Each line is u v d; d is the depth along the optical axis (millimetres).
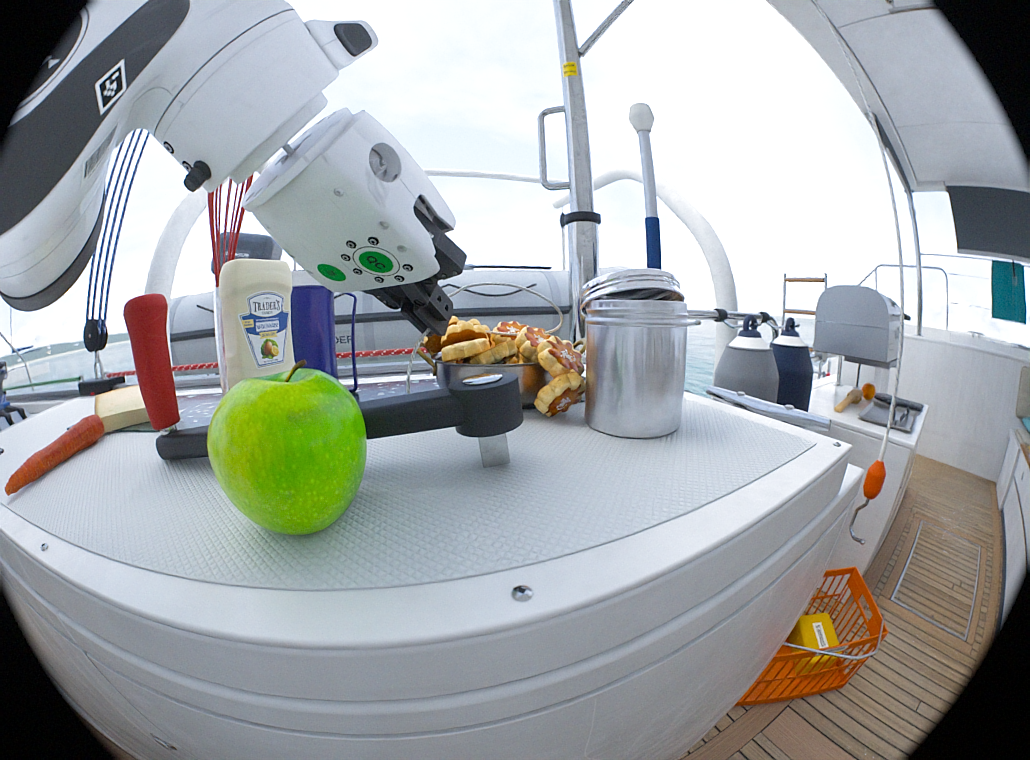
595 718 119
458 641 86
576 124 548
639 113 481
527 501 164
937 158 566
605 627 104
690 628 121
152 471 143
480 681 91
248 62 65
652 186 514
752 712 391
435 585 106
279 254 1826
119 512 90
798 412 257
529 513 153
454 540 132
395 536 133
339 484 119
